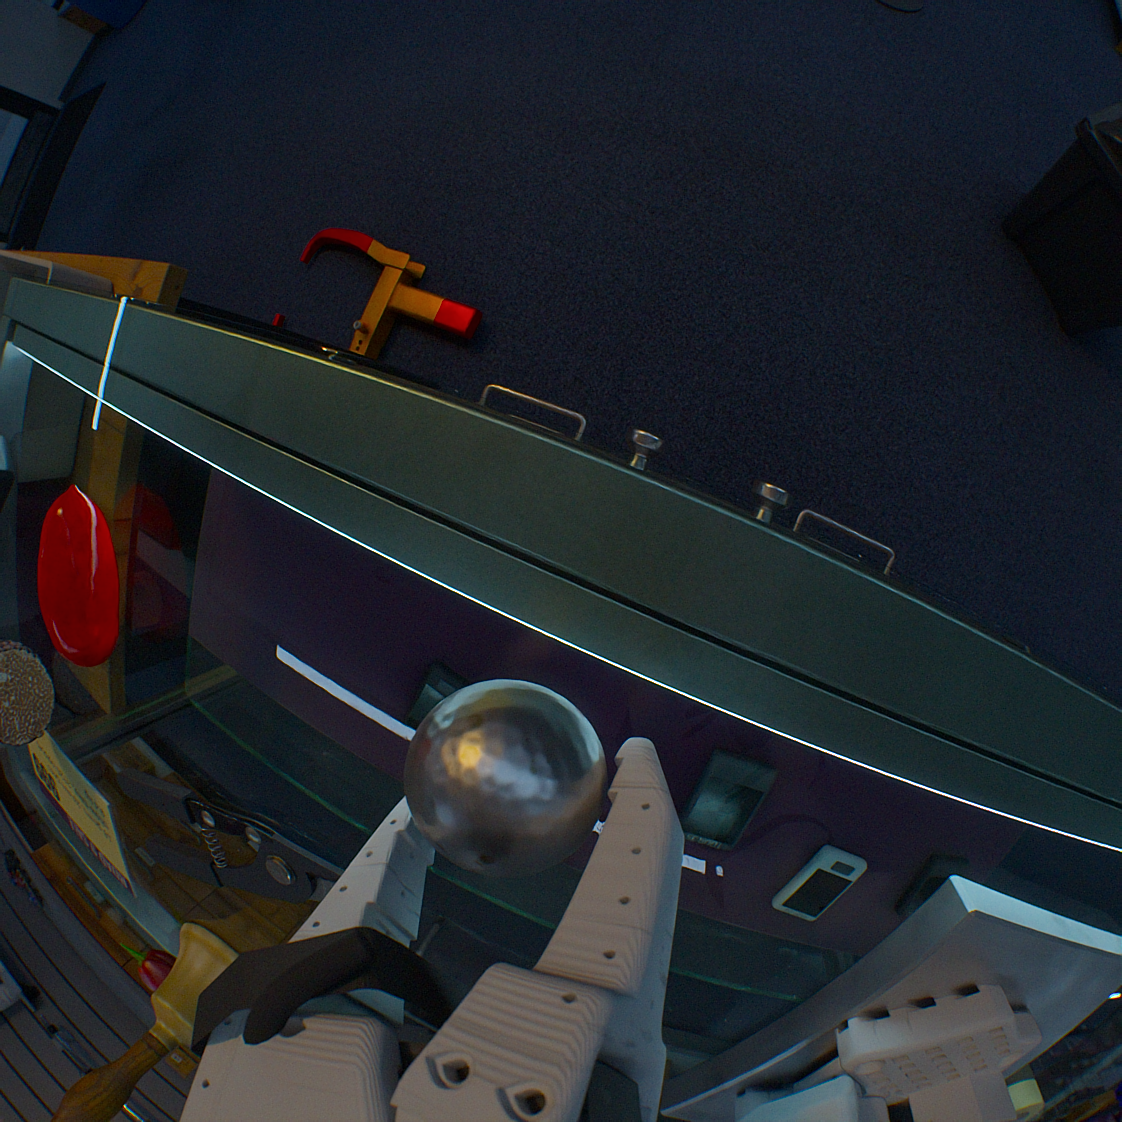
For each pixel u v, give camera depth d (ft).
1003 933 0.241
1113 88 1.485
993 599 2.869
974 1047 0.206
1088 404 2.419
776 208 2.959
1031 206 1.985
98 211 4.931
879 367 2.941
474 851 0.258
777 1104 0.240
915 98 2.419
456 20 3.284
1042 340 2.491
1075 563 2.607
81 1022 2.129
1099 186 1.316
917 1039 0.228
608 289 3.365
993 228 2.464
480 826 0.255
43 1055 1.484
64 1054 1.667
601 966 0.176
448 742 0.280
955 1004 0.243
